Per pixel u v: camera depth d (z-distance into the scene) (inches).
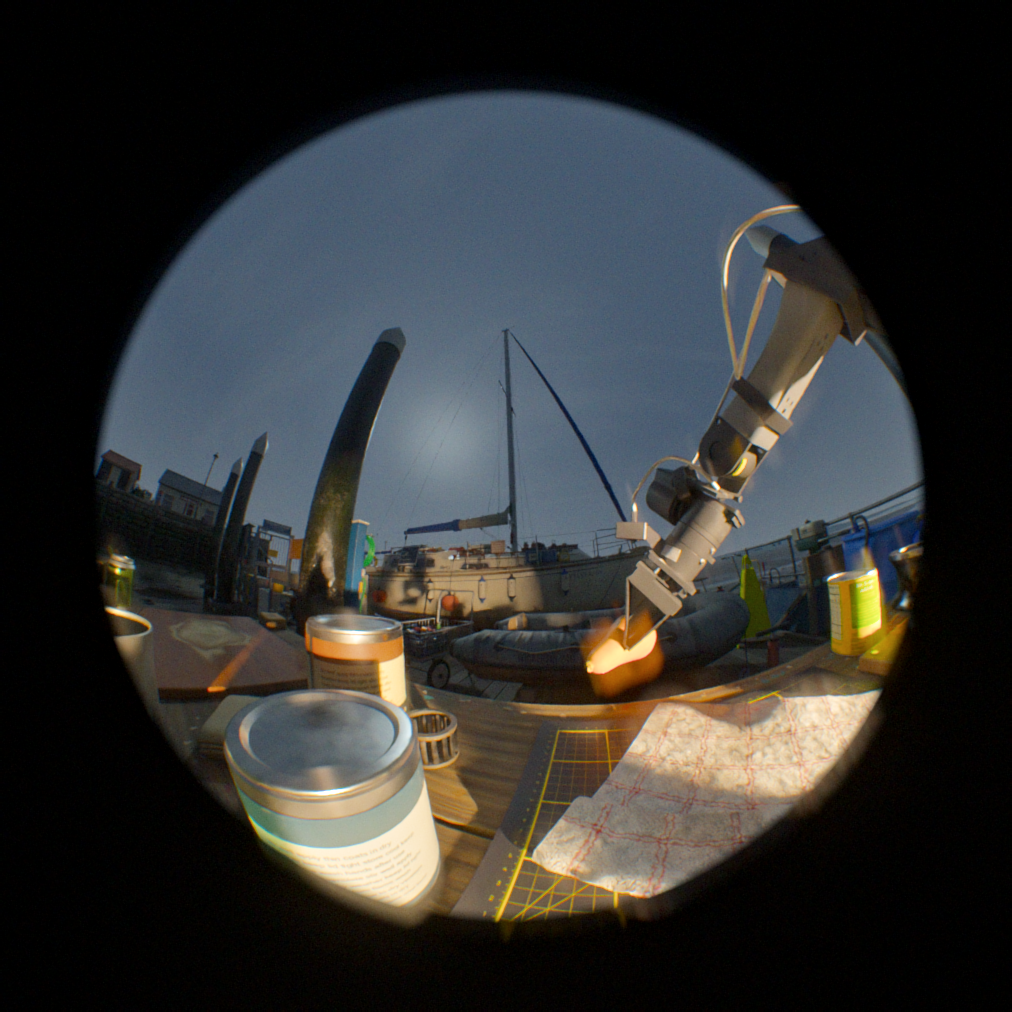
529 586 166.76
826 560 35.40
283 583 96.24
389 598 192.00
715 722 4.37
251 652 8.07
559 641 48.71
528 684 49.44
